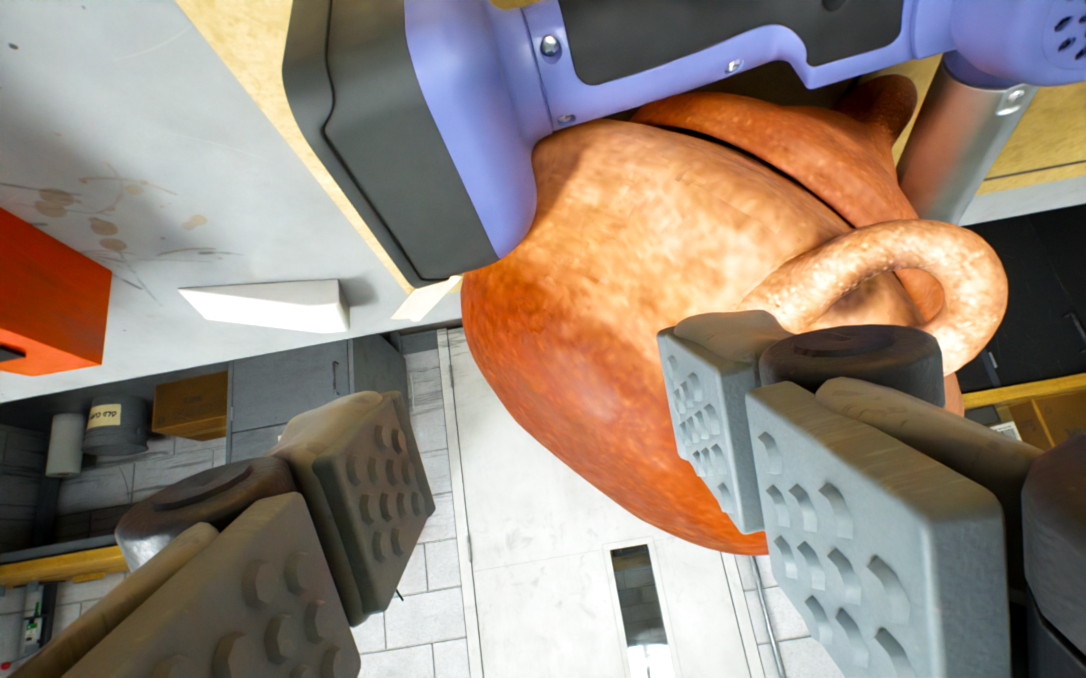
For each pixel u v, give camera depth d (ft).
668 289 0.528
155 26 0.644
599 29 0.479
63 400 7.622
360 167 0.471
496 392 0.794
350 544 0.169
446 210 0.526
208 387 7.500
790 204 0.518
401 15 0.434
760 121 0.637
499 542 7.922
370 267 1.224
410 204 0.513
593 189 0.570
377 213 0.516
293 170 0.902
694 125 0.679
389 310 1.440
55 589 7.949
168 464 8.719
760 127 0.636
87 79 0.693
